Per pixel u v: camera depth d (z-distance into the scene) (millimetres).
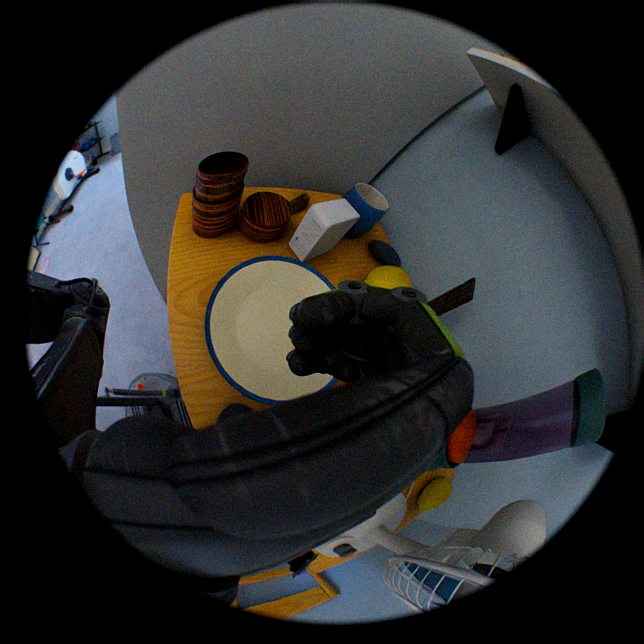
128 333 677
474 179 261
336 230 280
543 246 178
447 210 341
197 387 192
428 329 55
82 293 61
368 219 337
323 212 248
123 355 614
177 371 184
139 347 710
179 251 225
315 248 296
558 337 169
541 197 142
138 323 742
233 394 213
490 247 283
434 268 403
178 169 209
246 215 251
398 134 305
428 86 135
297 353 103
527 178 151
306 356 102
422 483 287
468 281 294
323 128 268
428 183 356
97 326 76
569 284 137
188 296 219
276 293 280
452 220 339
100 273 549
